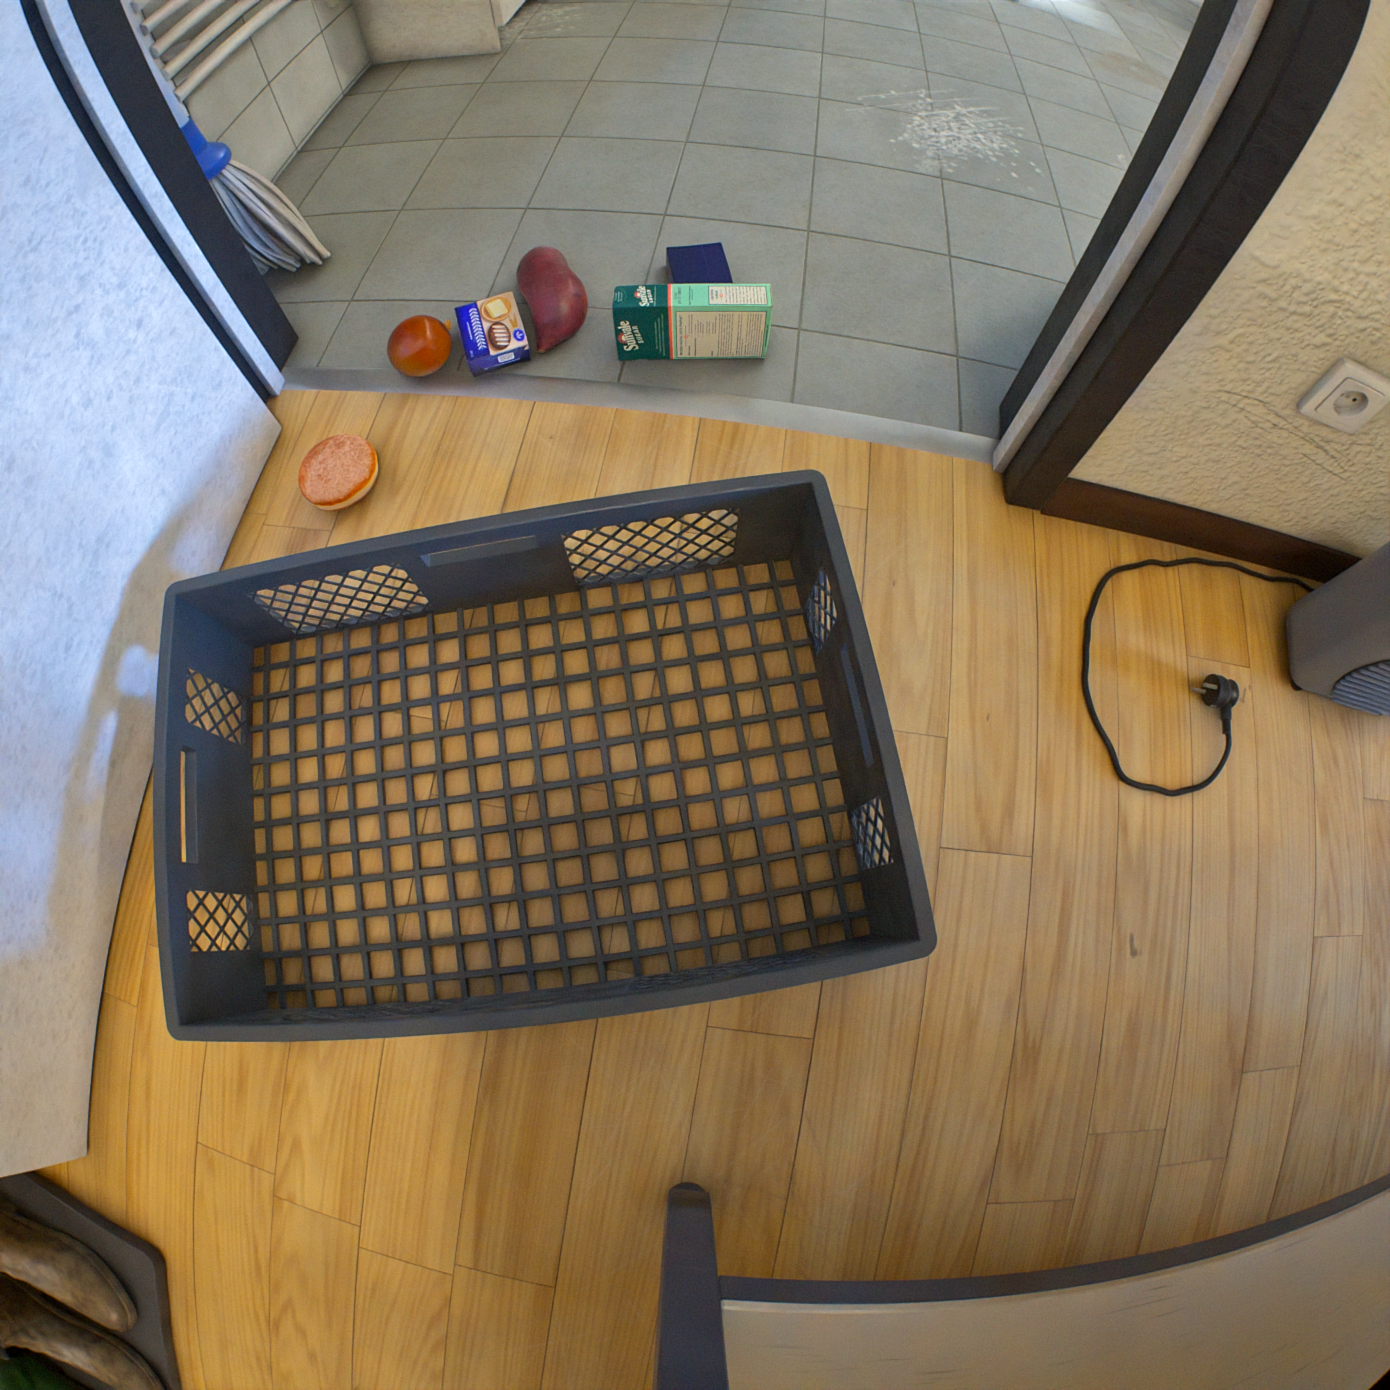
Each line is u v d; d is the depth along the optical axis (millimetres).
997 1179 562
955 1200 557
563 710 698
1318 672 648
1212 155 349
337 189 971
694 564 747
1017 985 621
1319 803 666
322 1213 549
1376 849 645
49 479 477
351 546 595
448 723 701
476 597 715
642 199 936
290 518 775
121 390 535
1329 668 631
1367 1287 287
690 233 911
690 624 725
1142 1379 304
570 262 894
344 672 710
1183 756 687
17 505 447
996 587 745
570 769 680
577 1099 594
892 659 721
